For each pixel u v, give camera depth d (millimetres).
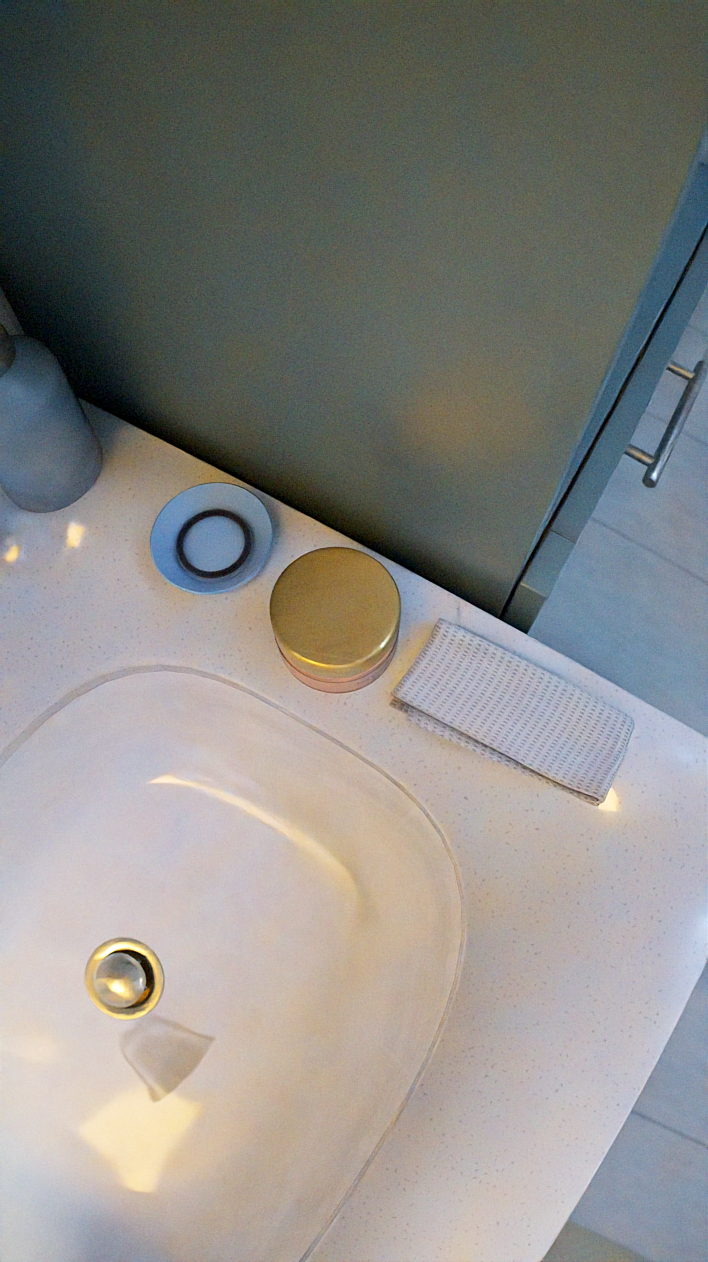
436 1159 340
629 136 168
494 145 192
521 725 400
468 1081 354
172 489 462
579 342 243
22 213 344
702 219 511
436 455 352
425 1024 419
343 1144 419
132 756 555
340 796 526
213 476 466
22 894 527
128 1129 483
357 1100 446
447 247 237
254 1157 472
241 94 217
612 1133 344
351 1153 398
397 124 202
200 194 272
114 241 329
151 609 436
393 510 422
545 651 430
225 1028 511
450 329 272
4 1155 464
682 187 173
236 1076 498
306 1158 447
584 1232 1021
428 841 458
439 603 439
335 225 254
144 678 473
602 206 192
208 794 563
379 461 385
